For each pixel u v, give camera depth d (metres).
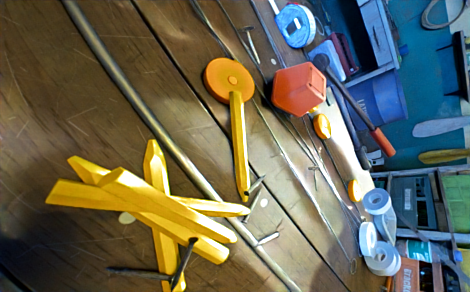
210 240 0.125
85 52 0.096
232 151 0.170
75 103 0.090
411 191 1.310
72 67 0.090
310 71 0.193
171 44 0.140
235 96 0.159
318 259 0.248
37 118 0.076
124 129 0.107
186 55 0.149
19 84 0.071
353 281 0.320
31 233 0.068
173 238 0.107
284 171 0.226
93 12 0.100
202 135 0.149
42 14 0.079
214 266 0.137
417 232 0.960
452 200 1.093
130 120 0.111
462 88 1.655
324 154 0.317
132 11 0.119
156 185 0.110
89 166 0.082
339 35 1.643
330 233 0.287
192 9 0.159
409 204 1.214
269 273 0.178
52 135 0.081
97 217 0.090
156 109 0.124
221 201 0.145
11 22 0.067
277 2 0.280
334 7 1.749
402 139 2.274
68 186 0.066
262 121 0.210
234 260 0.152
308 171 0.268
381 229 0.464
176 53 0.142
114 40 0.109
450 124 1.846
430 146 2.164
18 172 0.068
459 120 1.795
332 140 0.354
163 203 0.087
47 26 0.081
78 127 0.090
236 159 0.162
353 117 1.643
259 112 0.206
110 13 0.108
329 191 0.308
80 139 0.090
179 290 0.108
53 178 0.079
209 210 0.122
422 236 0.931
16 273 0.059
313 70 0.199
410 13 1.527
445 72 1.668
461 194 1.098
